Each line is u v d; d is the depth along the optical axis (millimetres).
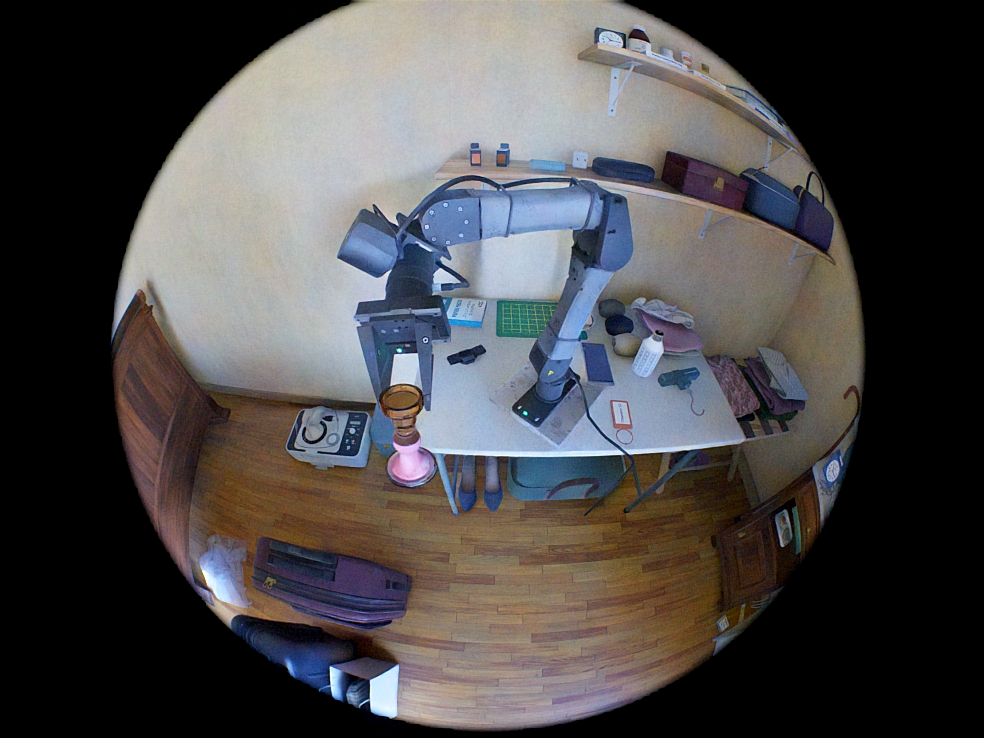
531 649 751
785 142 392
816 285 739
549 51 479
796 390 776
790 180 555
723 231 764
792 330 923
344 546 1013
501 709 538
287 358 1275
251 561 873
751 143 528
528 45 471
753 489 1061
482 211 328
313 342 1193
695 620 718
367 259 326
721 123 520
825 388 696
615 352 802
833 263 549
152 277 886
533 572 976
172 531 640
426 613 851
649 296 973
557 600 890
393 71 519
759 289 893
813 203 473
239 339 1195
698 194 562
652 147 627
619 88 527
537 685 628
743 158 575
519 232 372
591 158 675
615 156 663
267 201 747
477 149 585
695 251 831
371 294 1015
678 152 622
